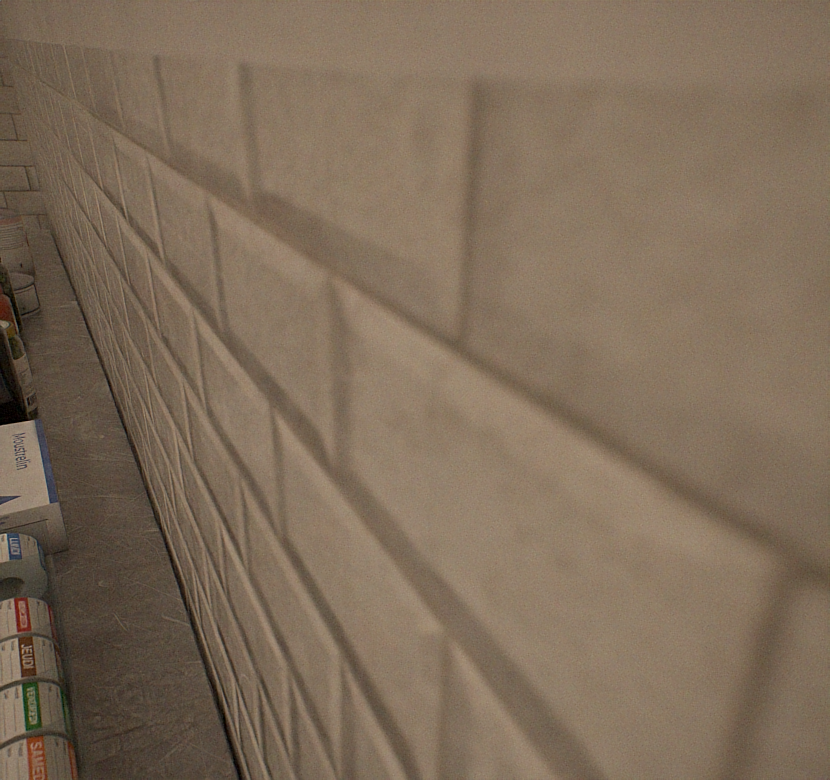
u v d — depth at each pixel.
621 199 0.098
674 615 0.104
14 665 0.593
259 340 0.291
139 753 0.596
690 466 0.096
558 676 0.135
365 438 0.204
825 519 0.081
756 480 0.087
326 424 0.234
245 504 0.385
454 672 0.178
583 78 0.101
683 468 0.097
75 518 0.889
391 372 0.178
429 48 0.134
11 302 1.428
